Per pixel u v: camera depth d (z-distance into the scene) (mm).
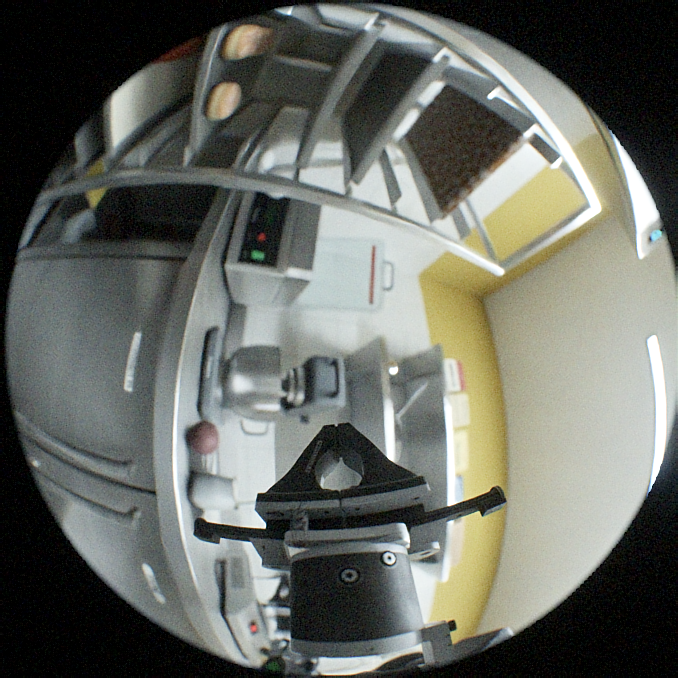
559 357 1201
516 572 883
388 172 465
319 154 770
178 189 795
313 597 52
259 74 350
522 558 921
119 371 278
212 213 424
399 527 83
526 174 716
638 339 601
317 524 97
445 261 1455
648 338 508
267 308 1092
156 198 796
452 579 924
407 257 1419
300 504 97
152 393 296
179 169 285
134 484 229
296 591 57
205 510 413
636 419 534
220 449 798
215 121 309
